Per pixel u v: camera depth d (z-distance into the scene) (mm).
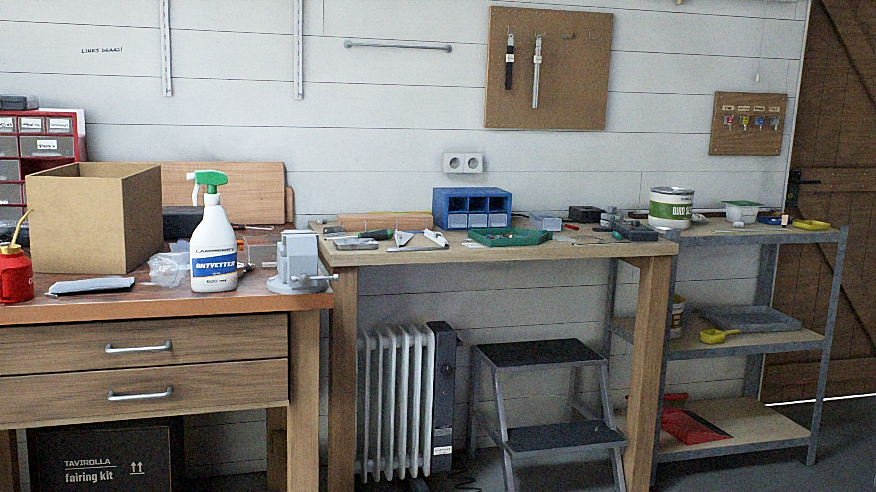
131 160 2398
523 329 2906
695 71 2885
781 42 2962
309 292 1738
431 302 2778
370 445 2552
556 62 2699
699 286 3088
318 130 2540
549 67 2696
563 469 2829
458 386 2879
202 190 2438
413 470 2516
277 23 2435
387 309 2737
